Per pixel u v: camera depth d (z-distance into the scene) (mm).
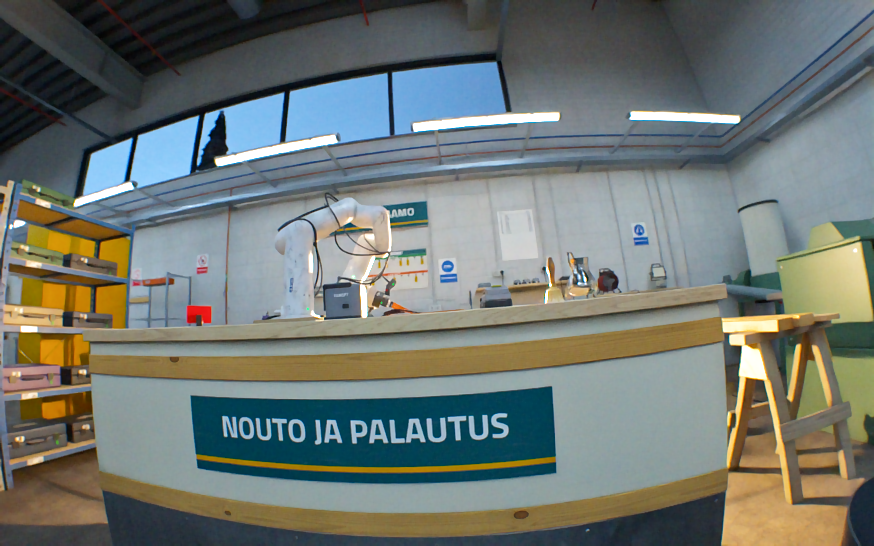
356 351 749
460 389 717
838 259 1187
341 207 1151
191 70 4834
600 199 3856
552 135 4031
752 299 2910
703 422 648
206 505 714
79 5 3126
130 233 2248
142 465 752
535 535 647
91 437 1731
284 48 4663
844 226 1255
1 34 2804
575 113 4052
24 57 3394
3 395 1153
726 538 811
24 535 769
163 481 740
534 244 3844
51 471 1387
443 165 4040
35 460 1250
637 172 3863
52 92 4365
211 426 749
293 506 705
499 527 654
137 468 752
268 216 4213
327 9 4391
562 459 672
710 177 3761
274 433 733
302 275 1002
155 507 728
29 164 5136
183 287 4191
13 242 1352
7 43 2998
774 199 3025
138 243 4390
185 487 733
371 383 735
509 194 3964
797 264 1469
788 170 2754
